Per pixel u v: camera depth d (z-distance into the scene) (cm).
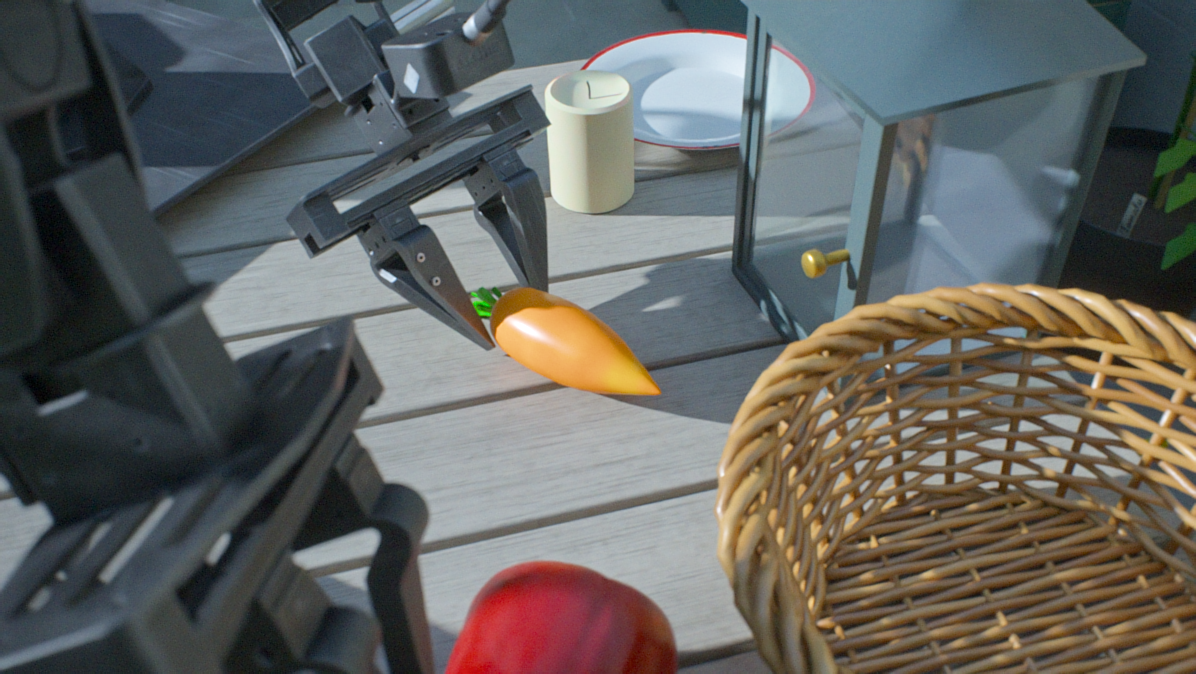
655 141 72.5
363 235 57.8
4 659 19.0
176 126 73.9
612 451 54.5
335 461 28.1
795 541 45.0
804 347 45.3
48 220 22.3
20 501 24.8
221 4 266.5
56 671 18.9
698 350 59.9
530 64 239.9
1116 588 47.0
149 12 87.2
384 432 55.8
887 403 48.6
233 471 23.8
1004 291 47.6
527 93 61.0
